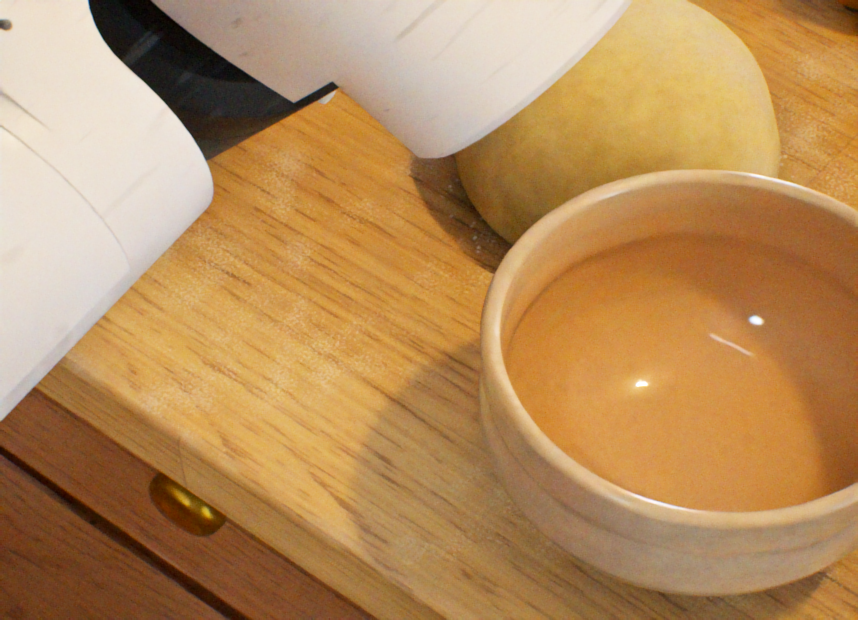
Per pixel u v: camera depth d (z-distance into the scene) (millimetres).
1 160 348
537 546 621
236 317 670
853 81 732
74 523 1334
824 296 617
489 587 613
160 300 674
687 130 636
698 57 646
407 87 409
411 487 633
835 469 609
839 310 616
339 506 629
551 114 640
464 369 659
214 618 1295
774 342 634
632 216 603
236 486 642
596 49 644
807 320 627
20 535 1329
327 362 660
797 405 627
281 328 668
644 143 633
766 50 741
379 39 403
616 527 544
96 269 362
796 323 630
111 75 359
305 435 644
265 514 644
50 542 1326
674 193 598
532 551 620
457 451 641
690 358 638
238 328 668
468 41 399
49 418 1382
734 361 636
